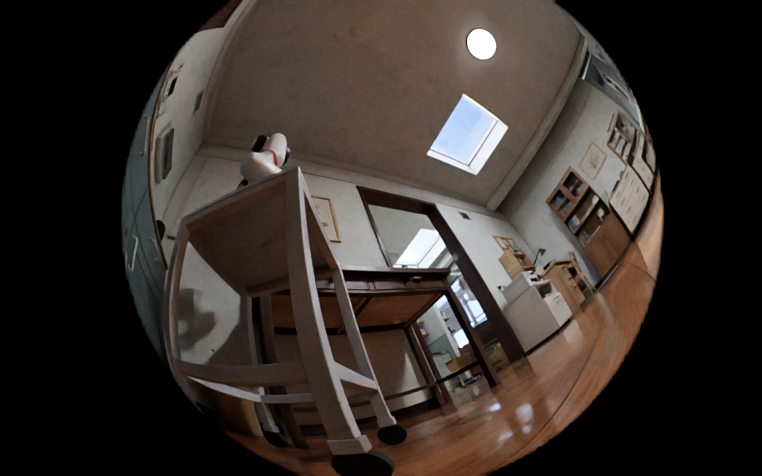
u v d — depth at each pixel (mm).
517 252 3134
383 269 1134
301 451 295
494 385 870
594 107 2773
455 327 7097
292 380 209
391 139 2946
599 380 96
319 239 615
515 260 2844
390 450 297
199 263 1120
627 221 2179
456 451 178
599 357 176
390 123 2784
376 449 329
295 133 2458
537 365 653
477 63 2461
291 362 226
